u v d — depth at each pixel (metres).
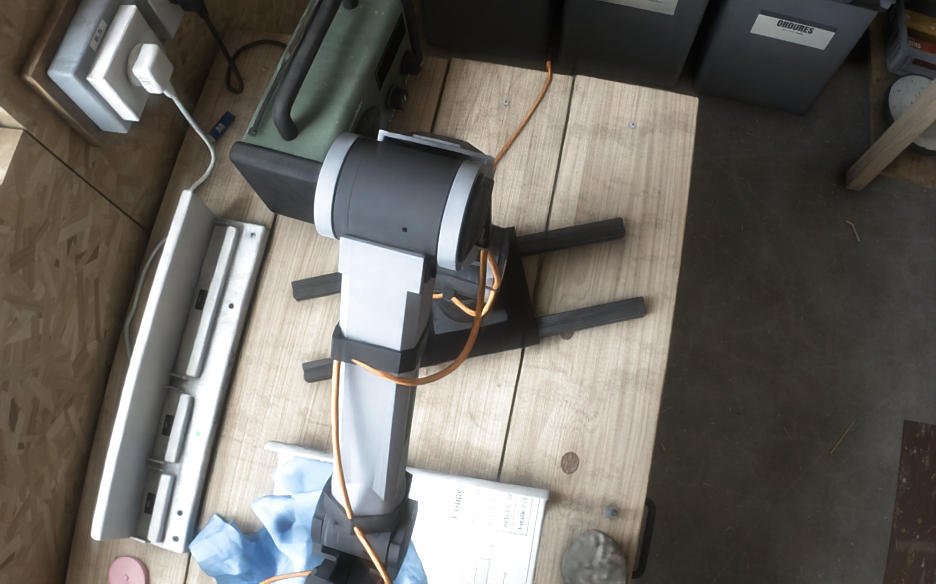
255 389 0.817
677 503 1.490
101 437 0.804
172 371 0.801
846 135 1.712
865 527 1.461
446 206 0.379
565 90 0.911
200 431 0.783
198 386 0.796
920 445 1.503
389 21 0.770
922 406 1.528
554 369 0.817
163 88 0.667
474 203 0.393
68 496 0.768
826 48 1.446
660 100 0.905
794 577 1.439
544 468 0.788
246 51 0.939
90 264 0.759
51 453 0.726
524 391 0.811
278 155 0.720
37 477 0.701
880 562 1.439
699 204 1.667
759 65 1.569
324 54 0.755
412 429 0.803
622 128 0.895
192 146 0.902
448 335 0.803
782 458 1.509
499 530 0.771
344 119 0.737
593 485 0.782
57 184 0.669
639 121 0.897
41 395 0.697
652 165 0.881
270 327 0.836
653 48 1.608
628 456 0.790
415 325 0.426
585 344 0.824
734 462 1.510
